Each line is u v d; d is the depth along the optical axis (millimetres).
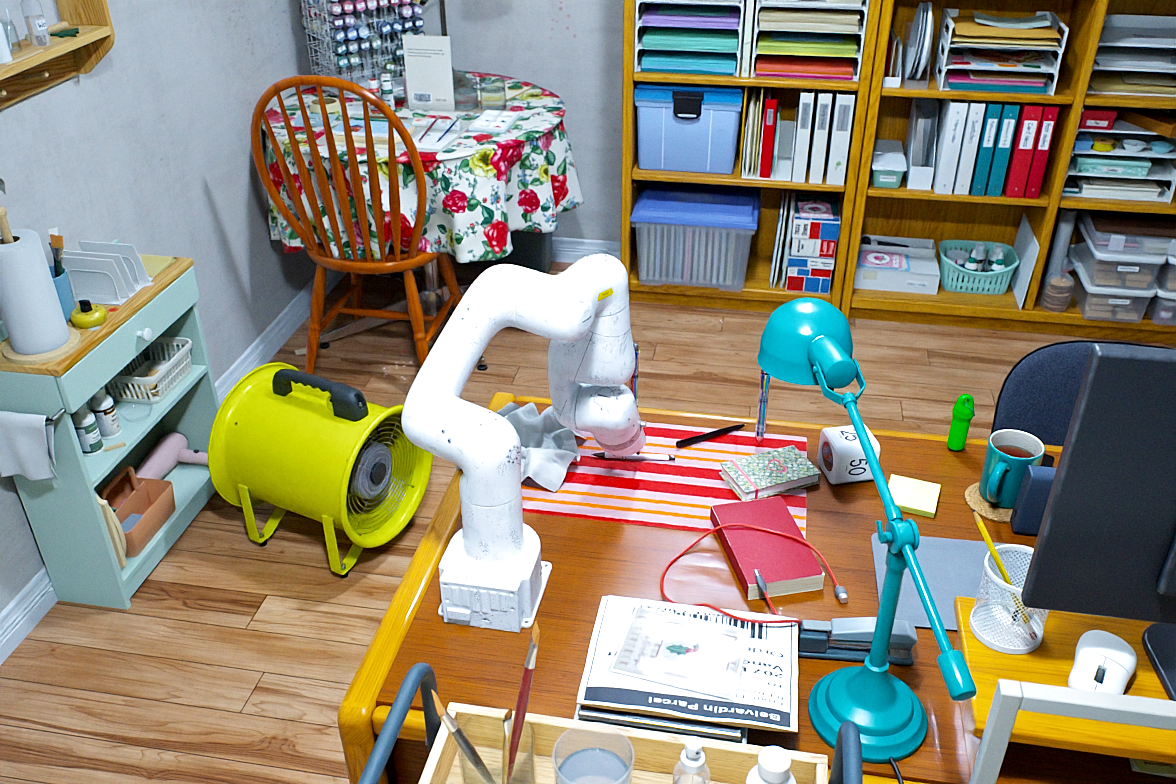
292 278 3615
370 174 2867
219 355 3175
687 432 1778
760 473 1639
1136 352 969
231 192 3156
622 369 1475
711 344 3550
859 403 3231
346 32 3306
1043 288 3553
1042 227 3415
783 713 1180
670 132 3493
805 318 1296
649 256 3657
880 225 3799
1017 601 1178
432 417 1321
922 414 3177
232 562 2618
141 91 2668
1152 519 1052
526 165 3146
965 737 1228
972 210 3710
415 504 2658
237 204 3198
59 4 2328
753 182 3491
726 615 1309
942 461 1705
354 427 2432
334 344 3561
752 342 3561
